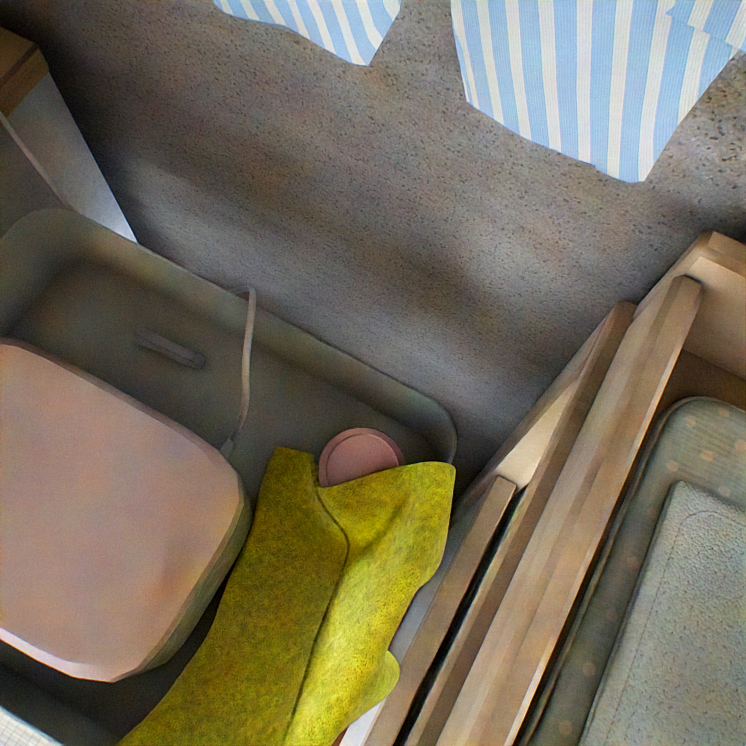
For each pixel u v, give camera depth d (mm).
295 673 484
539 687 380
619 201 421
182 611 460
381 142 485
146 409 494
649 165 312
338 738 1142
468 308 624
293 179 585
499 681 312
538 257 509
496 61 296
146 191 755
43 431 479
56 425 481
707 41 251
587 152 320
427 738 370
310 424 600
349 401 608
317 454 591
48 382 492
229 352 617
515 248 513
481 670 349
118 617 444
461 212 509
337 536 546
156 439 483
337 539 547
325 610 506
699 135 355
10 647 531
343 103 470
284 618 520
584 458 370
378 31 322
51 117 614
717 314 401
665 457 408
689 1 242
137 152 685
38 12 560
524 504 415
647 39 262
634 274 472
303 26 338
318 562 546
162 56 527
